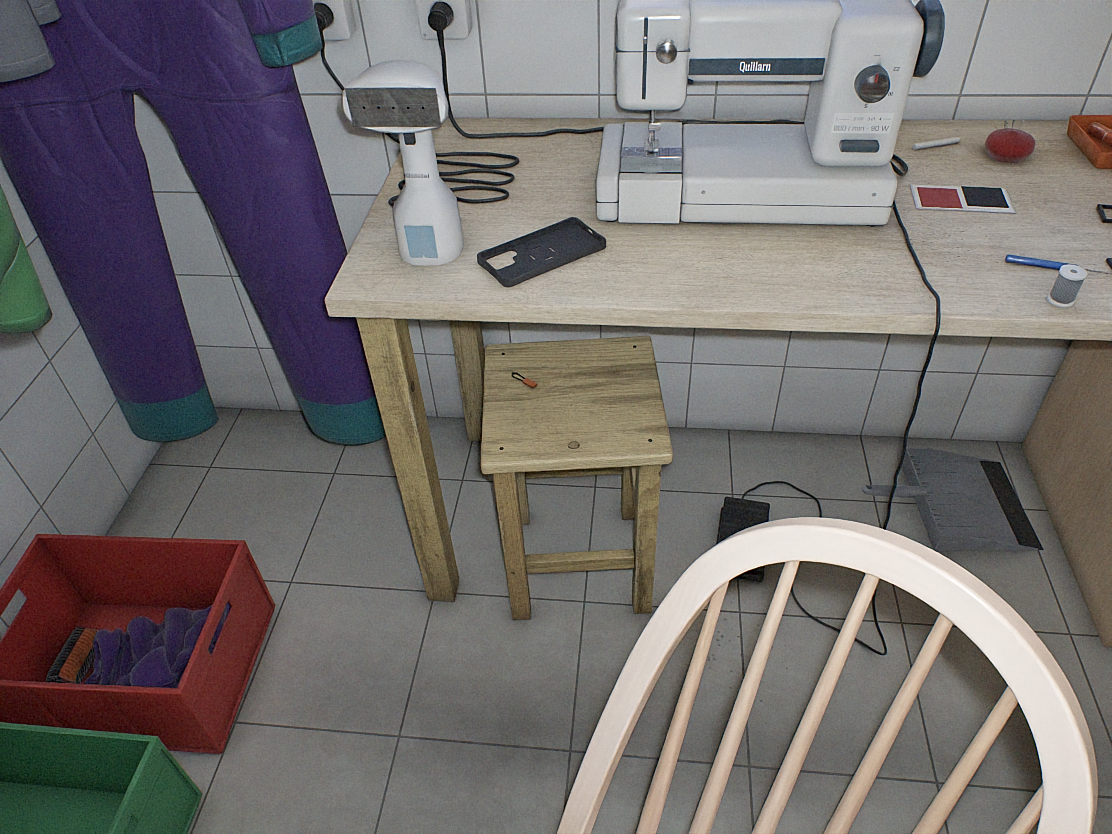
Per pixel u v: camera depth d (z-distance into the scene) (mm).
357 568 1735
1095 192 1232
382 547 1772
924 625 1581
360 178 1625
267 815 1380
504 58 1437
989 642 533
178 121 1316
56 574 1598
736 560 639
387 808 1380
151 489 1922
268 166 1327
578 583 1684
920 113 1425
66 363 1682
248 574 1550
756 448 1932
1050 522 1742
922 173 1295
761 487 1846
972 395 1830
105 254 1462
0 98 1263
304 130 1321
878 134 1116
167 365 1640
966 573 548
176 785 1325
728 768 773
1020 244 1143
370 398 1672
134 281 1506
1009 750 1404
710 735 1445
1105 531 1542
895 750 1413
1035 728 527
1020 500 1788
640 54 1093
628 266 1146
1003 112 1409
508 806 1374
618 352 1484
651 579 1548
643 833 866
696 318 1077
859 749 1417
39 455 1618
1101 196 1223
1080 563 1625
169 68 1254
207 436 2041
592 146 1409
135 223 1440
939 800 618
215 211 1424
